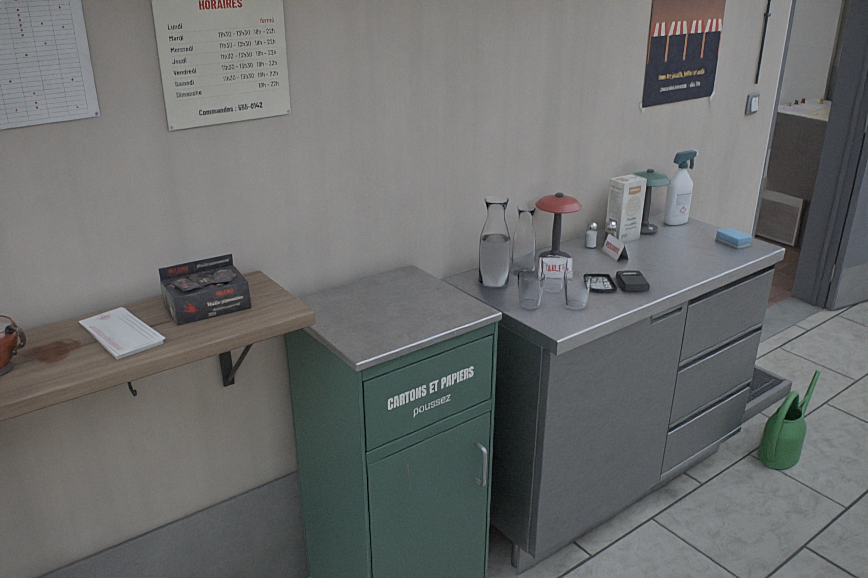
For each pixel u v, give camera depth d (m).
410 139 2.040
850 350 3.683
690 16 2.573
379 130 1.971
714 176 3.000
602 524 2.575
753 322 2.592
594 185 2.569
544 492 2.156
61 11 1.429
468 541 2.142
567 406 2.077
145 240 1.692
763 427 3.091
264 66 1.716
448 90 2.061
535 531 2.210
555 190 2.459
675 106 2.694
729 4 2.686
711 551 2.449
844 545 2.462
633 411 2.302
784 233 4.985
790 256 4.824
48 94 1.465
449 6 1.969
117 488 1.860
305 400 1.971
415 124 2.033
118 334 1.552
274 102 1.761
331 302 1.939
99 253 1.638
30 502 1.732
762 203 5.063
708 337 2.431
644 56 2.501
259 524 2.161
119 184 1.614
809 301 4.174
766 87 3.016
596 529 2.553
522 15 2.127
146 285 1.729
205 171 1.723
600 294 2.172
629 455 2.380
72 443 1.748
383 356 1.691
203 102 1.659
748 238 2.506
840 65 3.710
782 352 3.669
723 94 2.849
